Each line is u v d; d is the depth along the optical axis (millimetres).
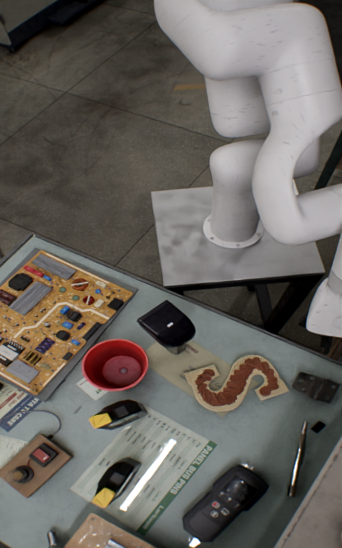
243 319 1726
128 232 1948
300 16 480
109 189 2069
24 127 2298
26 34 2543
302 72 499
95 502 618
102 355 840
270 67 509
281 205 538
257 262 983
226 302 1765
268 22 475
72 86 2434
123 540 667
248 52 483
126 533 672
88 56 2556
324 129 518
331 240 1877
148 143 2196
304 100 510
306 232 547
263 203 563
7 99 2412
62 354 881
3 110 2370
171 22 537
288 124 529
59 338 887
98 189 2072
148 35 2625
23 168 2160
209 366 853
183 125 2244
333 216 551
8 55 2604
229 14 477
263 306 1533
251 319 1725
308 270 967
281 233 561
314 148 737
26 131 2282
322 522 513
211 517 713
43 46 2628
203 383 839
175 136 2210
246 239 995
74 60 2545
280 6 485
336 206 553
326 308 625
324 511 519
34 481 759
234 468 749
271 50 489
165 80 2418
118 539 668
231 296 1776
